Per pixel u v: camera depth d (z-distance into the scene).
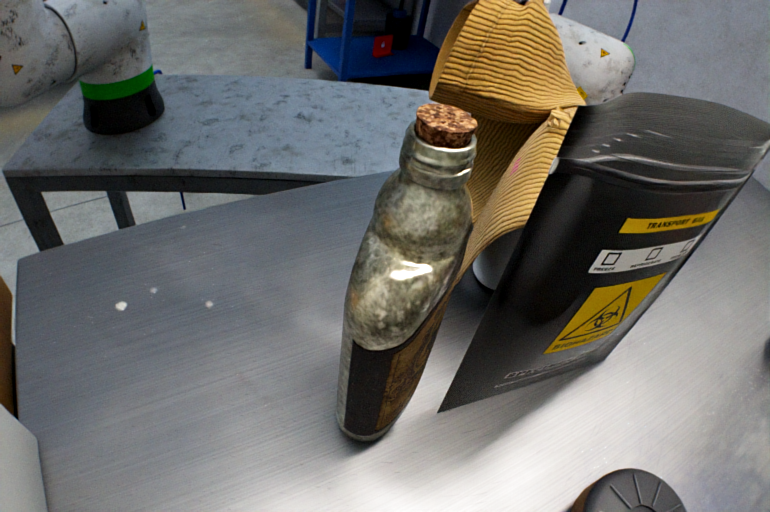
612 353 0.368
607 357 0.364
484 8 0.273
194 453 0.255
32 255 0.316
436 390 0.316
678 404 0.347
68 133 0.687
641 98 0.169
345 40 2.019
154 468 0.243
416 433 0.293
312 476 0.262
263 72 2.433
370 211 0.422
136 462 0.242
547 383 0.337
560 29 0.747
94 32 0.543
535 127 0.389
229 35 2.735
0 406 0.195
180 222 0.370
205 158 0.699
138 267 0.331
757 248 0.534
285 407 0.287
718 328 0.416
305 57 2.495
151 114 0.743
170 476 0.243
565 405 0.328
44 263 0.314
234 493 0.246
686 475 0.306
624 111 0.169
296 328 0.326
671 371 0.368
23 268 0.306
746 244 0.533
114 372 0.274
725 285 0.464
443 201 0.172
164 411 0.266
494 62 0.297
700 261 0.482
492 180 0.438
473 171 0.455
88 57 0.559
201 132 0.744
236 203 0.397
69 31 0.508
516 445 0.300
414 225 0.174
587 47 0.736
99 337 0.287
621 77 0.749
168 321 0.308
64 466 0.228
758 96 1.313
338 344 0.325
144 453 0.247
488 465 0.288
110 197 1.044
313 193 0.424
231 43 2.650
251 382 0.293
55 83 0.543
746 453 0.327
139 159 0.671
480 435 0.300
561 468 0.295
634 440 0.318
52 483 0.220
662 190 0.168
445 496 0.270
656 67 1.612
